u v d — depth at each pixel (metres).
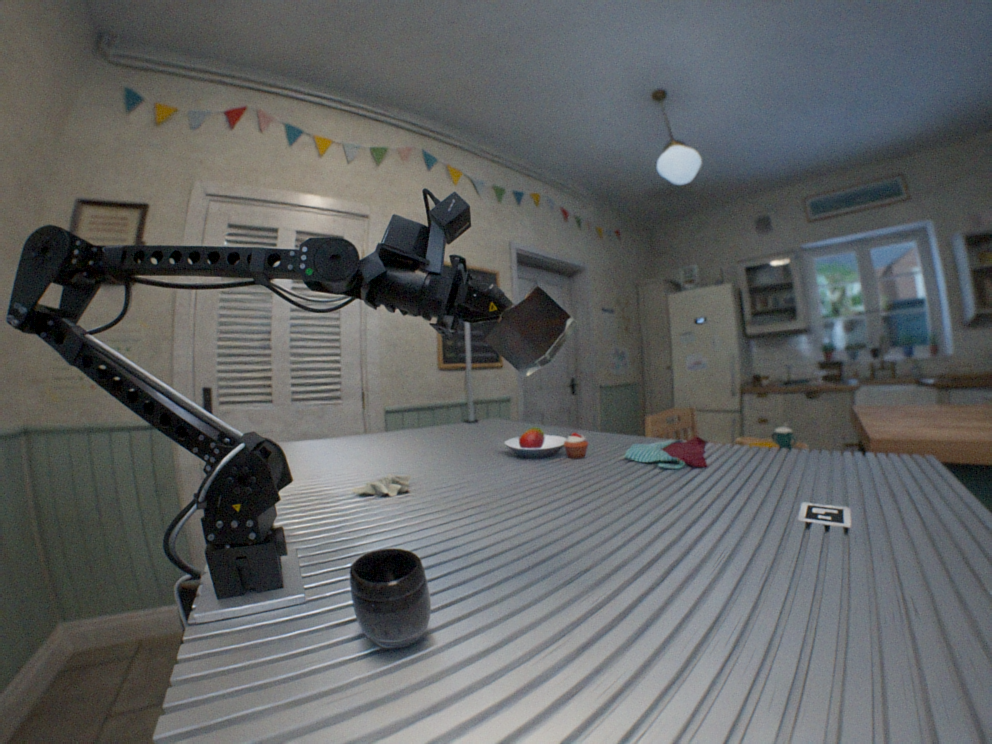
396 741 0.152
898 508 0.333
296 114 1.370
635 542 0.444
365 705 0.183
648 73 1.472
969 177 1.214
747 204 2.804
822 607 0.215
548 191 2.587
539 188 2.519
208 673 0.175
